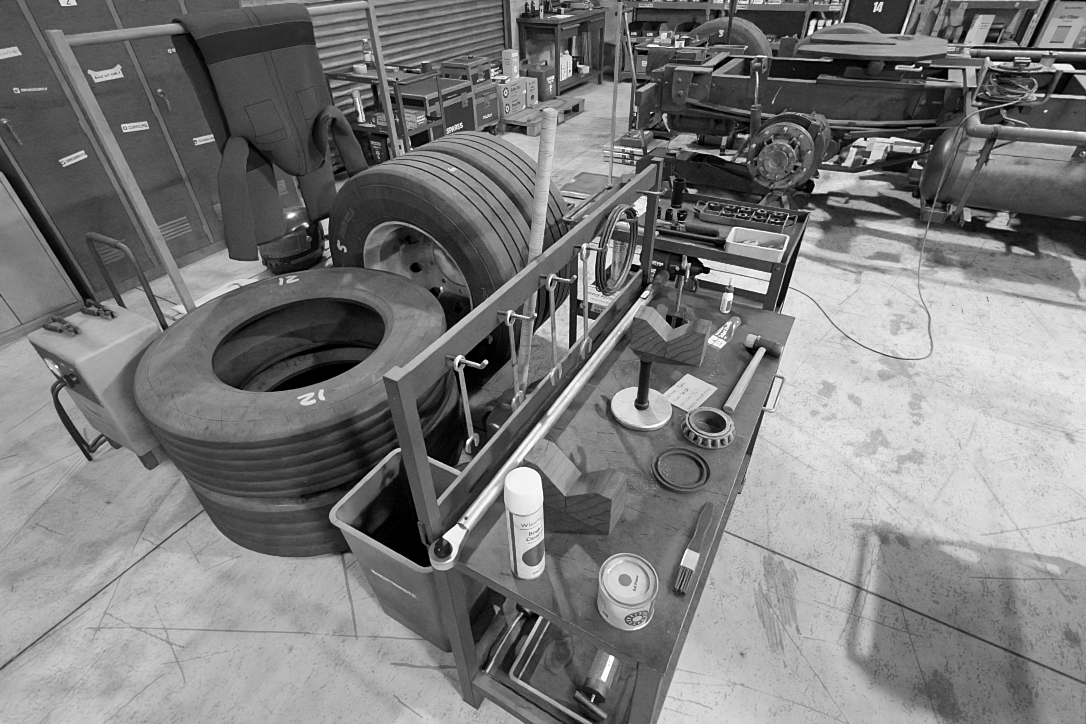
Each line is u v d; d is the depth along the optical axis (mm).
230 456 1574
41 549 1970
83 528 2035
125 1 3023
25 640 1716
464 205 2027
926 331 2894
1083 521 1966
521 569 998
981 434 2304
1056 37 5731
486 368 2399
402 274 2651
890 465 2180
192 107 3447
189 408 1610
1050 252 3546
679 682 1566
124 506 2108
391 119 2737
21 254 2936
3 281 2905
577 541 1078
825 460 2207
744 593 1771
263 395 1659
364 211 2245
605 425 1333
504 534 1095
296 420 1569
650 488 1178
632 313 1664
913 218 4013
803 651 1628
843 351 2774
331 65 4792
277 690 1577
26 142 2836
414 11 5424
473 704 1510
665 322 1550
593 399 1409
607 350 1527
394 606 1633
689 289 2282
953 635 1659
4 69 2699
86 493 2164
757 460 2214
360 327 2429
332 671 1612
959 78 3536
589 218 1315
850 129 3460
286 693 1570
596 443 1286
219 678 1608
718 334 1621
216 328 1973
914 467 2170
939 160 3022
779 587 1785
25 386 2702
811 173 3457
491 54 6627
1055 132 2567
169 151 3404
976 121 2733
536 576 1017
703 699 1531
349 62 4934
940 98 3258
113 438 2212
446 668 1610
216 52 1916
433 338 1884
